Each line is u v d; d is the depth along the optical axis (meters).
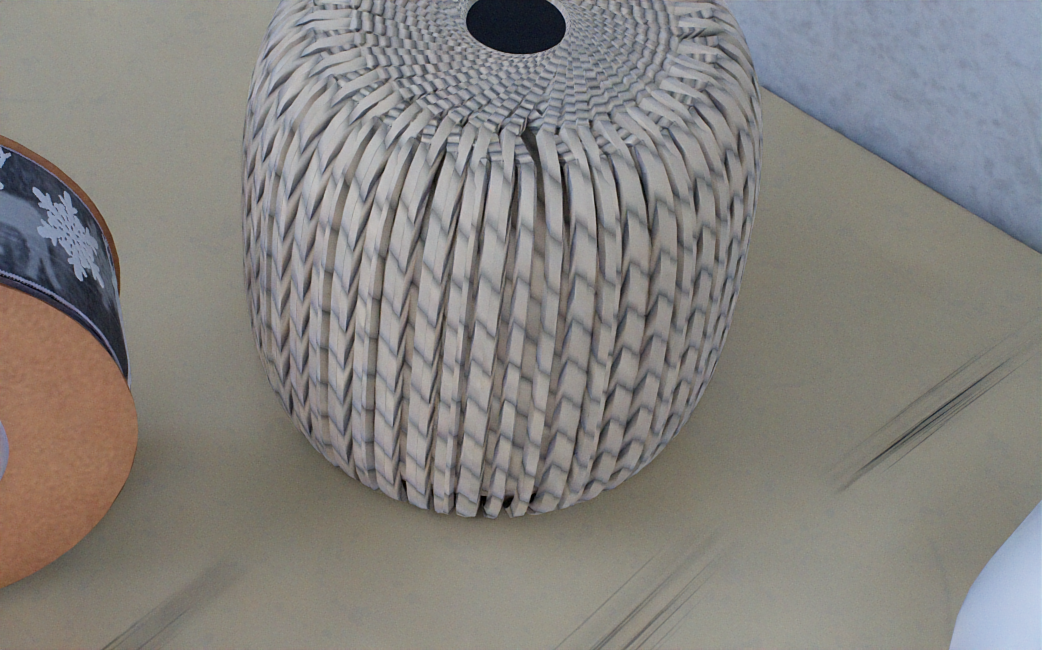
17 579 0.328
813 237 0.394
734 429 0.363
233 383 0.361
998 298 0.388
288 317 0.327
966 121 0.399
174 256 0.379
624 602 0.338
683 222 0.306
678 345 0.323
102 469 0.314
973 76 0.393
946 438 0.365
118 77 0.407
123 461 0.314
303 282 0.316
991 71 0.389
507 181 0.296
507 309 0.306
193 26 0.418
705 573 0.343
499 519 0.347
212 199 0.388
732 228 0.318
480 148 0.298
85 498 0.318
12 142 0.305
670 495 0.353
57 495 0.316
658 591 0.340
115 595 0.332
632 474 0.346
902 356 0.377
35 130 0.396
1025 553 0.290
